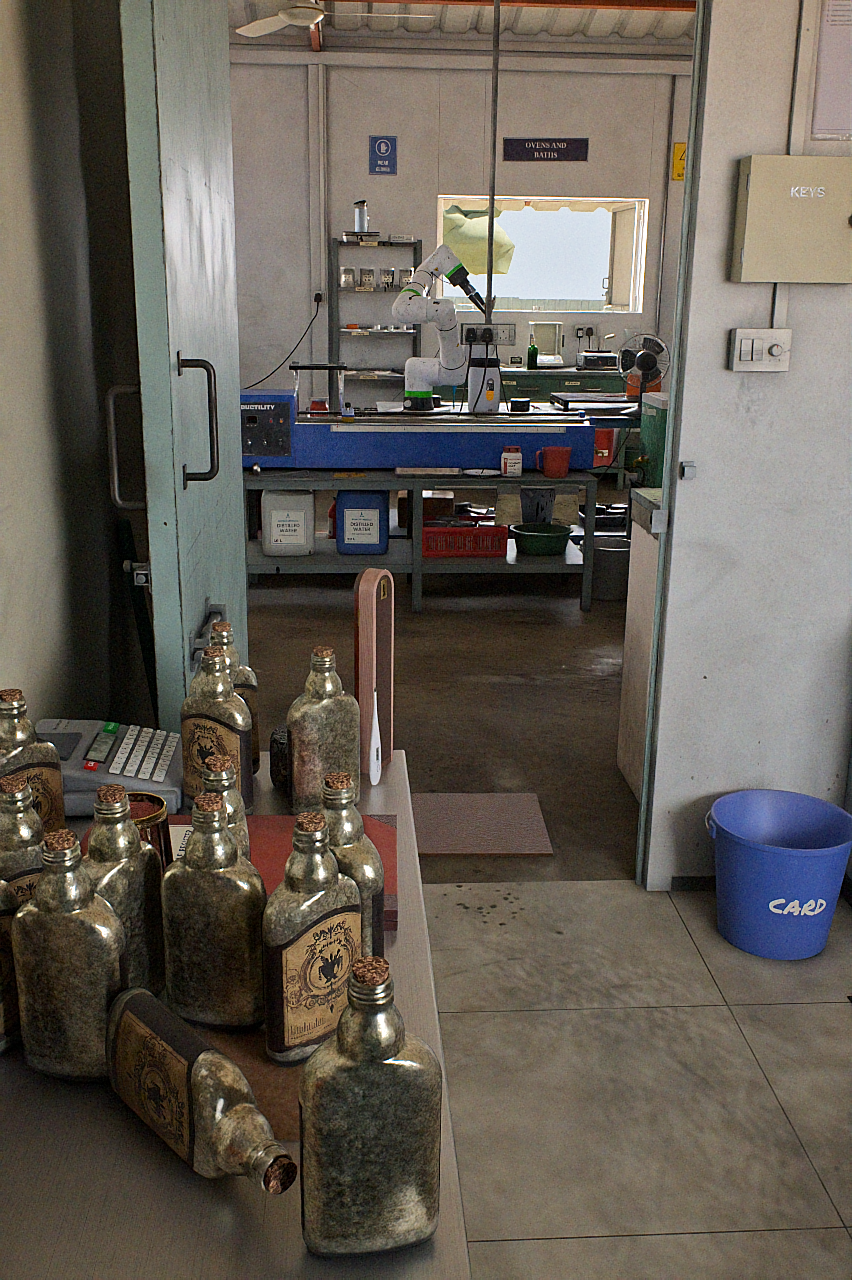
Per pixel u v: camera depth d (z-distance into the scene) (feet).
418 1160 2.368
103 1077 2.914
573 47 27.239
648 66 27.303
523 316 28.991
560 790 11.356
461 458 17.589
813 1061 7.400
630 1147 6.637
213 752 4.298
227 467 7.196
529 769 11.843
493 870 9.777
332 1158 2.328
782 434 8.471
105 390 6.931
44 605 5.504
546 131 27.812
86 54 6.475
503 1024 7.732
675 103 27.812
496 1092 7.077
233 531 7.552
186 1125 2.566
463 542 17.749
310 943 2.908
